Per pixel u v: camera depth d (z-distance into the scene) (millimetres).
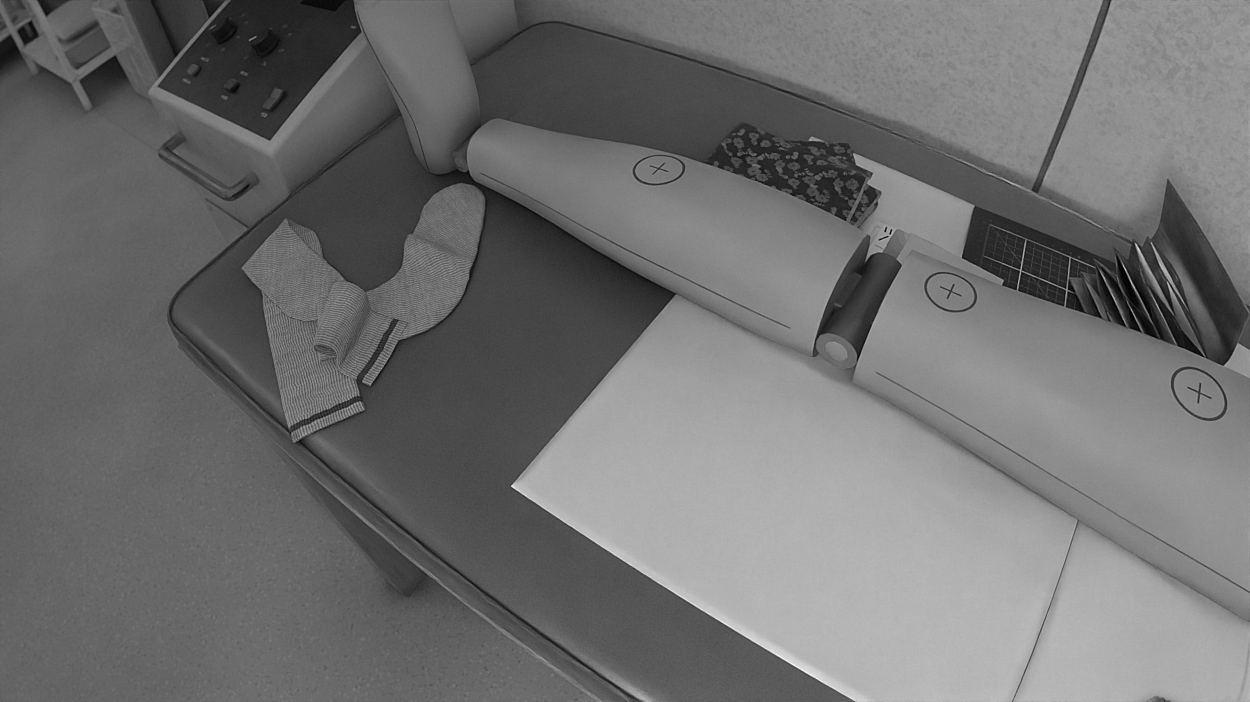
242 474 1342
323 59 768
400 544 525
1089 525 438
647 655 441
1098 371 405
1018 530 470
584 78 840
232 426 1413
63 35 2465
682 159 580
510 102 817
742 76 835
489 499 515
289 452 617
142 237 1829
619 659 441
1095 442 396
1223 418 362
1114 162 669
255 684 1086
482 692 1080
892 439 524
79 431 1425
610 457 530
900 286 477
